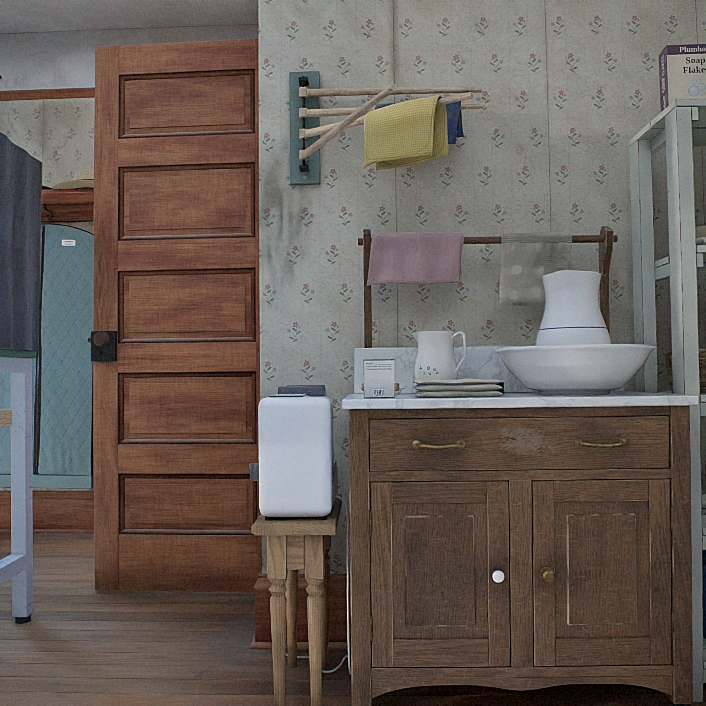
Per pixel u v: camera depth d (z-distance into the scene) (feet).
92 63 11.391
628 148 6.477
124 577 7.984
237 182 8.043
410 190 6.519
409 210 6.515
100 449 8.038
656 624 4.879
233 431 7.972
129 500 8.040
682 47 5.789
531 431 4.940
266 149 6.565
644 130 5.899
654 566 4.890
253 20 11.210
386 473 4.956
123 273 8.089
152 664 6.002
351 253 6.518
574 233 6.469
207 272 8.032
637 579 4.910
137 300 8.081
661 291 6.434
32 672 5.825
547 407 4.938
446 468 4.949
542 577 4.823
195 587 7.930
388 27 6.565
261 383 6.509
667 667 4.869
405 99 6.543
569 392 5.238
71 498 11.140
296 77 6.507
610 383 5.117
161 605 7.565
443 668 4.910
